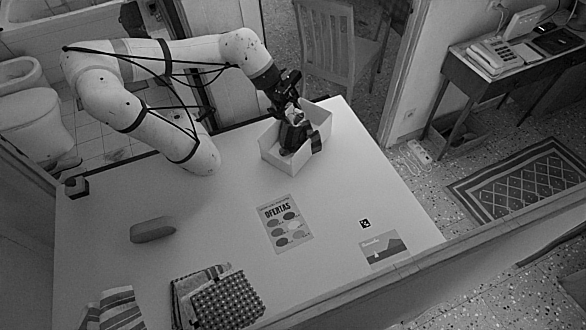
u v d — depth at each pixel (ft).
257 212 4.065
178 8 3.614
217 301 3.298
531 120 8.098
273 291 3.510
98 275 3.719
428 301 2.490
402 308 2.105
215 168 3.768
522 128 7.969
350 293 1.264
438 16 5.204
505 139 7.806
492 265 2.114
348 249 3.731
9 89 8.112
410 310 2.521
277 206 4.098
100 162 8.095
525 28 5.692
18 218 4.842
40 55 9.257
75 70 2.621
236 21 3.883
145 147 8.295
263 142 4.361
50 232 5.353
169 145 3.178
